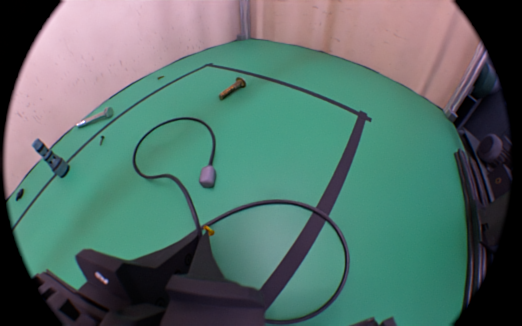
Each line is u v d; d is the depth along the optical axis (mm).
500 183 271
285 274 110
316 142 197
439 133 226
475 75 155
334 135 206
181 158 183
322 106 248
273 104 248
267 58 399
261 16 504
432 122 250
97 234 117
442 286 72
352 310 84
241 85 273
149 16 277
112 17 206
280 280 107
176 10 332
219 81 307
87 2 130
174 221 137
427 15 179
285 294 100
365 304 85
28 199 122
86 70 228
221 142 198
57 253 89
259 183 163
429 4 153
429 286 77
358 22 332
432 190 146
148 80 356
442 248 97
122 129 226
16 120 109
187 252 87
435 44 214
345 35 394
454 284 67
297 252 121
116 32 241
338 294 93
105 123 245
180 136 207
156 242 123
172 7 315
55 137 223
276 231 133
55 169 142
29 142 153
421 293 76
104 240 115
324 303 92
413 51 281
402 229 122
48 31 95
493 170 340
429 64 263
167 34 361
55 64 149
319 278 106
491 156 363
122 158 185
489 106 578
